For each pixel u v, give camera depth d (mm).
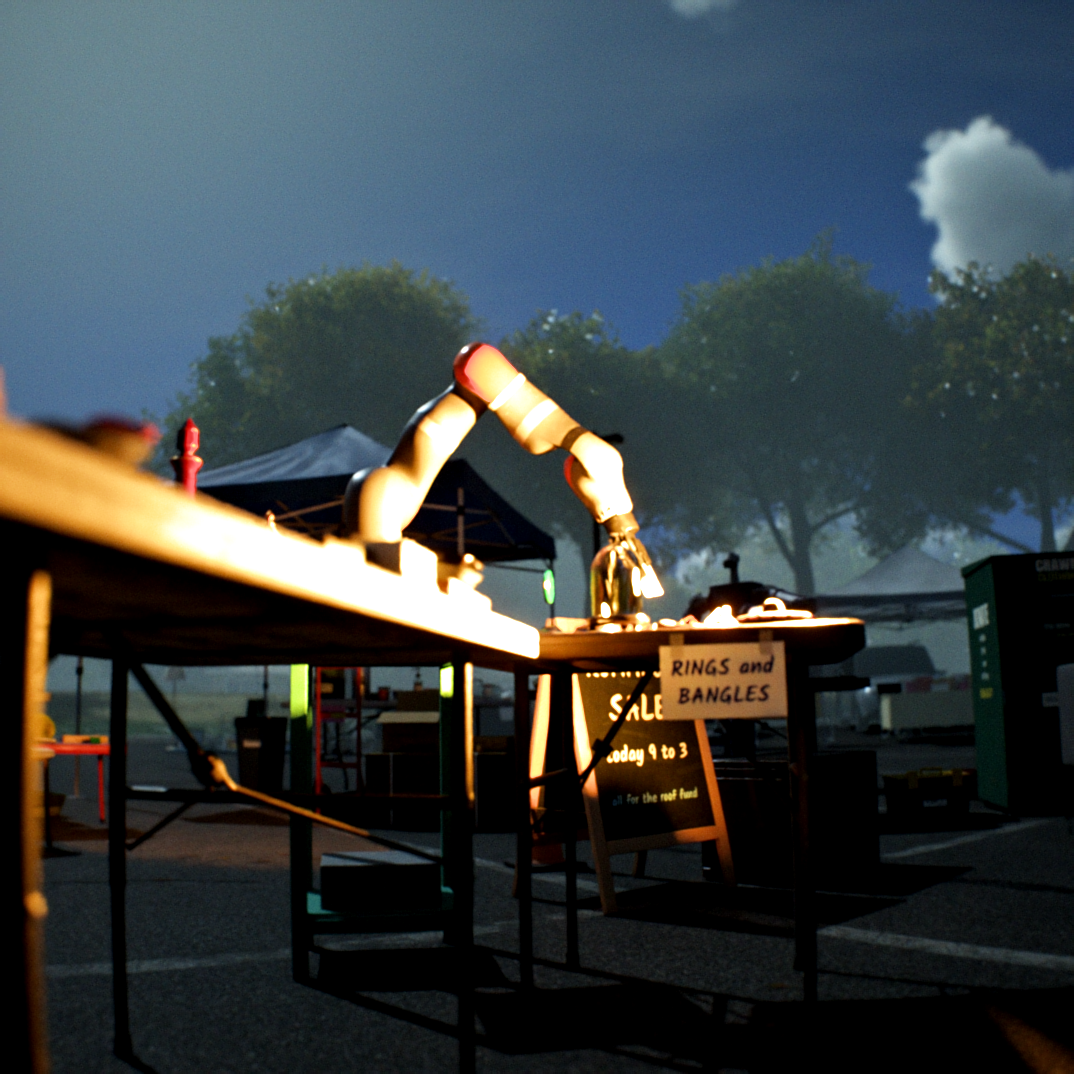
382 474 2415
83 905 2811
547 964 2234
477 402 2520
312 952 2346
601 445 2387
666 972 2126
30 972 529
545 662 2037
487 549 9694
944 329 31426
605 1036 1684
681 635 1748
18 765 547
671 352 37481
